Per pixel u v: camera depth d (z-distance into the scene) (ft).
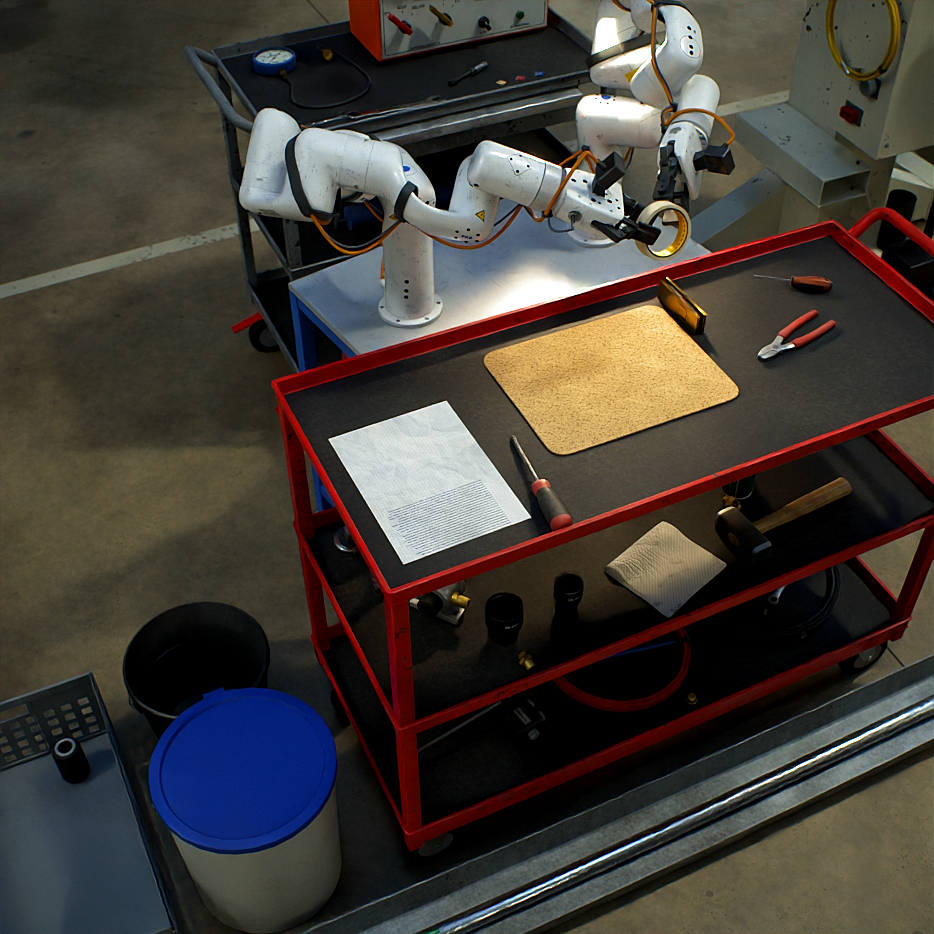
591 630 6.946
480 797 7.430
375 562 5.832
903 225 7.476
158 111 14.906
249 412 10.919
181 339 11.667
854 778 8.053
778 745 8.416
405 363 6.888
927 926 7.486
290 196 6.217
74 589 9.447
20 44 16.347
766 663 8.148
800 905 7.602
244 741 7.072
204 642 8.492
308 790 6.844
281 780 6.888
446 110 8.947
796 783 8.221
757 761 8.348
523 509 6.081
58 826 7.940
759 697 8.126
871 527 7.514
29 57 16.051
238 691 7.302
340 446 6.402
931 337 7.079
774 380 6.792
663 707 7.899
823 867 7.788
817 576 8.692
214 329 11.776
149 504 10.104
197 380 11.234
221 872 6.846
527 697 7.957
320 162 6.177
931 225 10.724
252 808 6.759
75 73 15.683
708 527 7.514
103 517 9.997
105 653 9.008
